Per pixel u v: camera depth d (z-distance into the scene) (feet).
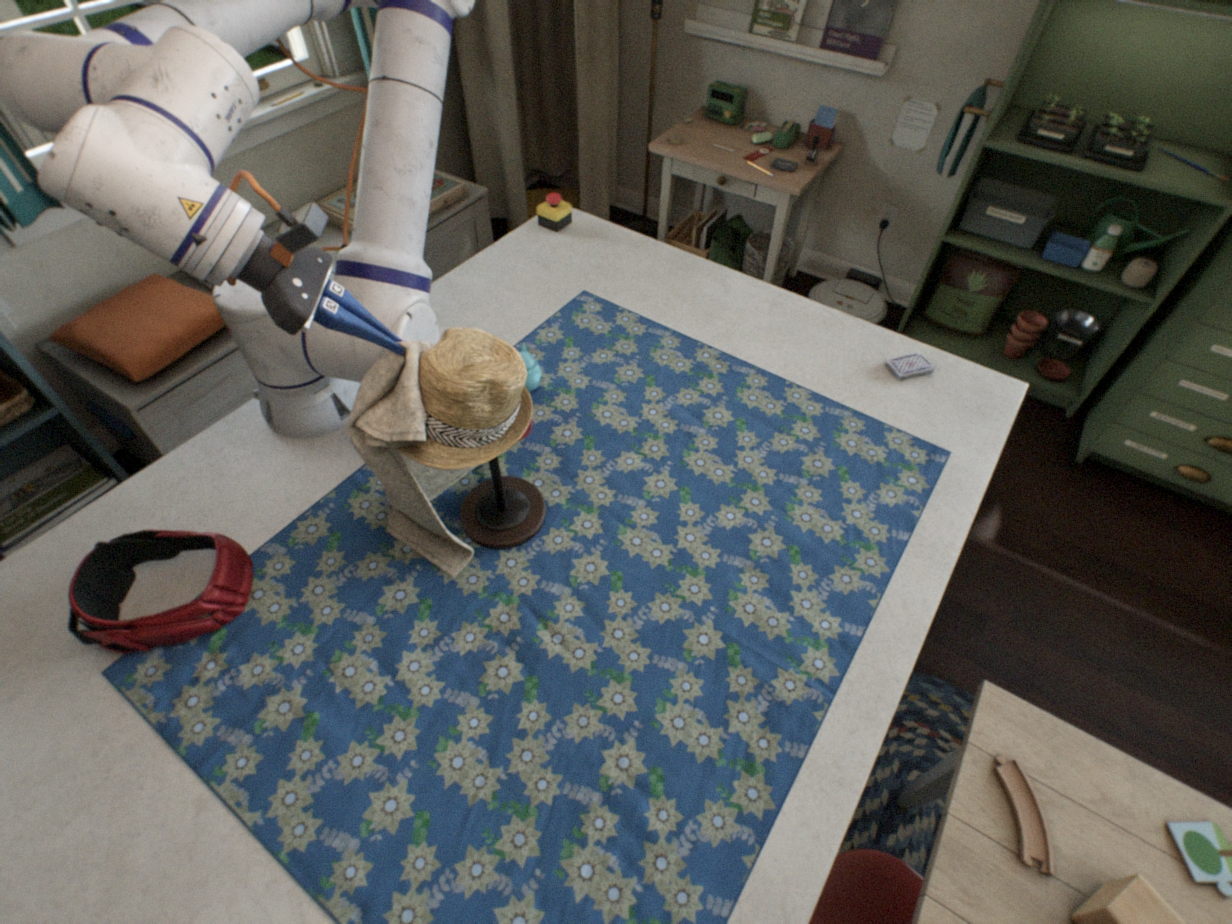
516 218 9.613
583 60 8.354
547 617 3.353
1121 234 7.059
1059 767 3.663
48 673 3.113
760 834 2.728
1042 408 8.143
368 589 3.437
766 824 2.753
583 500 3.849
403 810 2.759
